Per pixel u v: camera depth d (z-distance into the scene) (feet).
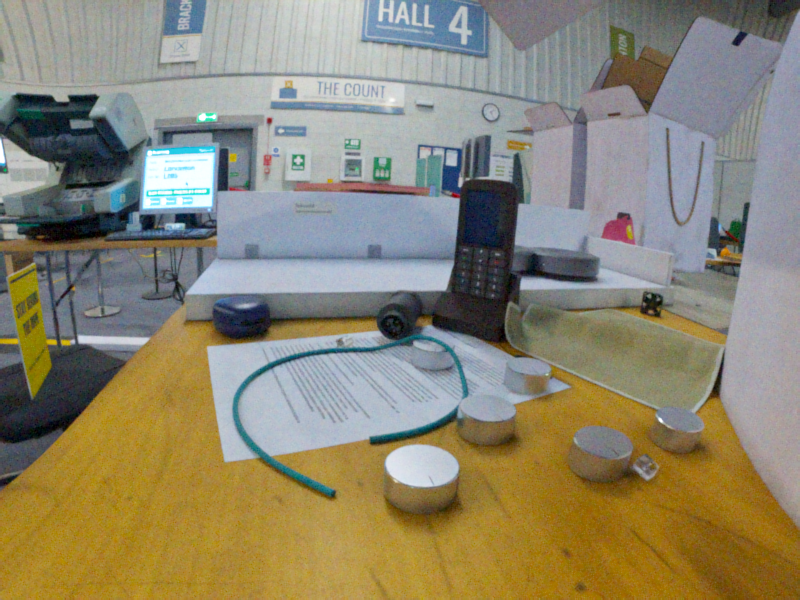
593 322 1.319
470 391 0.982
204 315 1.380
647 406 0.892
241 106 22.891
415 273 1.914
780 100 0.737
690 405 0.869
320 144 24.477
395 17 23.270
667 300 1.996
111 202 4.813
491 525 0.541
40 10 18.741
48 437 4.044
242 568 0.428
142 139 5.682
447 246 2.407
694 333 1.493
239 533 0.489
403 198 2.272
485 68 25.298
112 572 0.382
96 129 4.605
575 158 4.029
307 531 0.514
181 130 22.396
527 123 26.754
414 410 0.882
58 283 11.868
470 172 16.652
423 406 0.901
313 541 0.496
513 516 0.558
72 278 12.737
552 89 26.645
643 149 3.024
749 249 0.842
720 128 3.117
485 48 24.872
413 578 0.442
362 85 24.058
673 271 3.356
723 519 0.498
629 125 3.137
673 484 0.592
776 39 29.714
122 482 0.538
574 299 1.794
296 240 2.168
